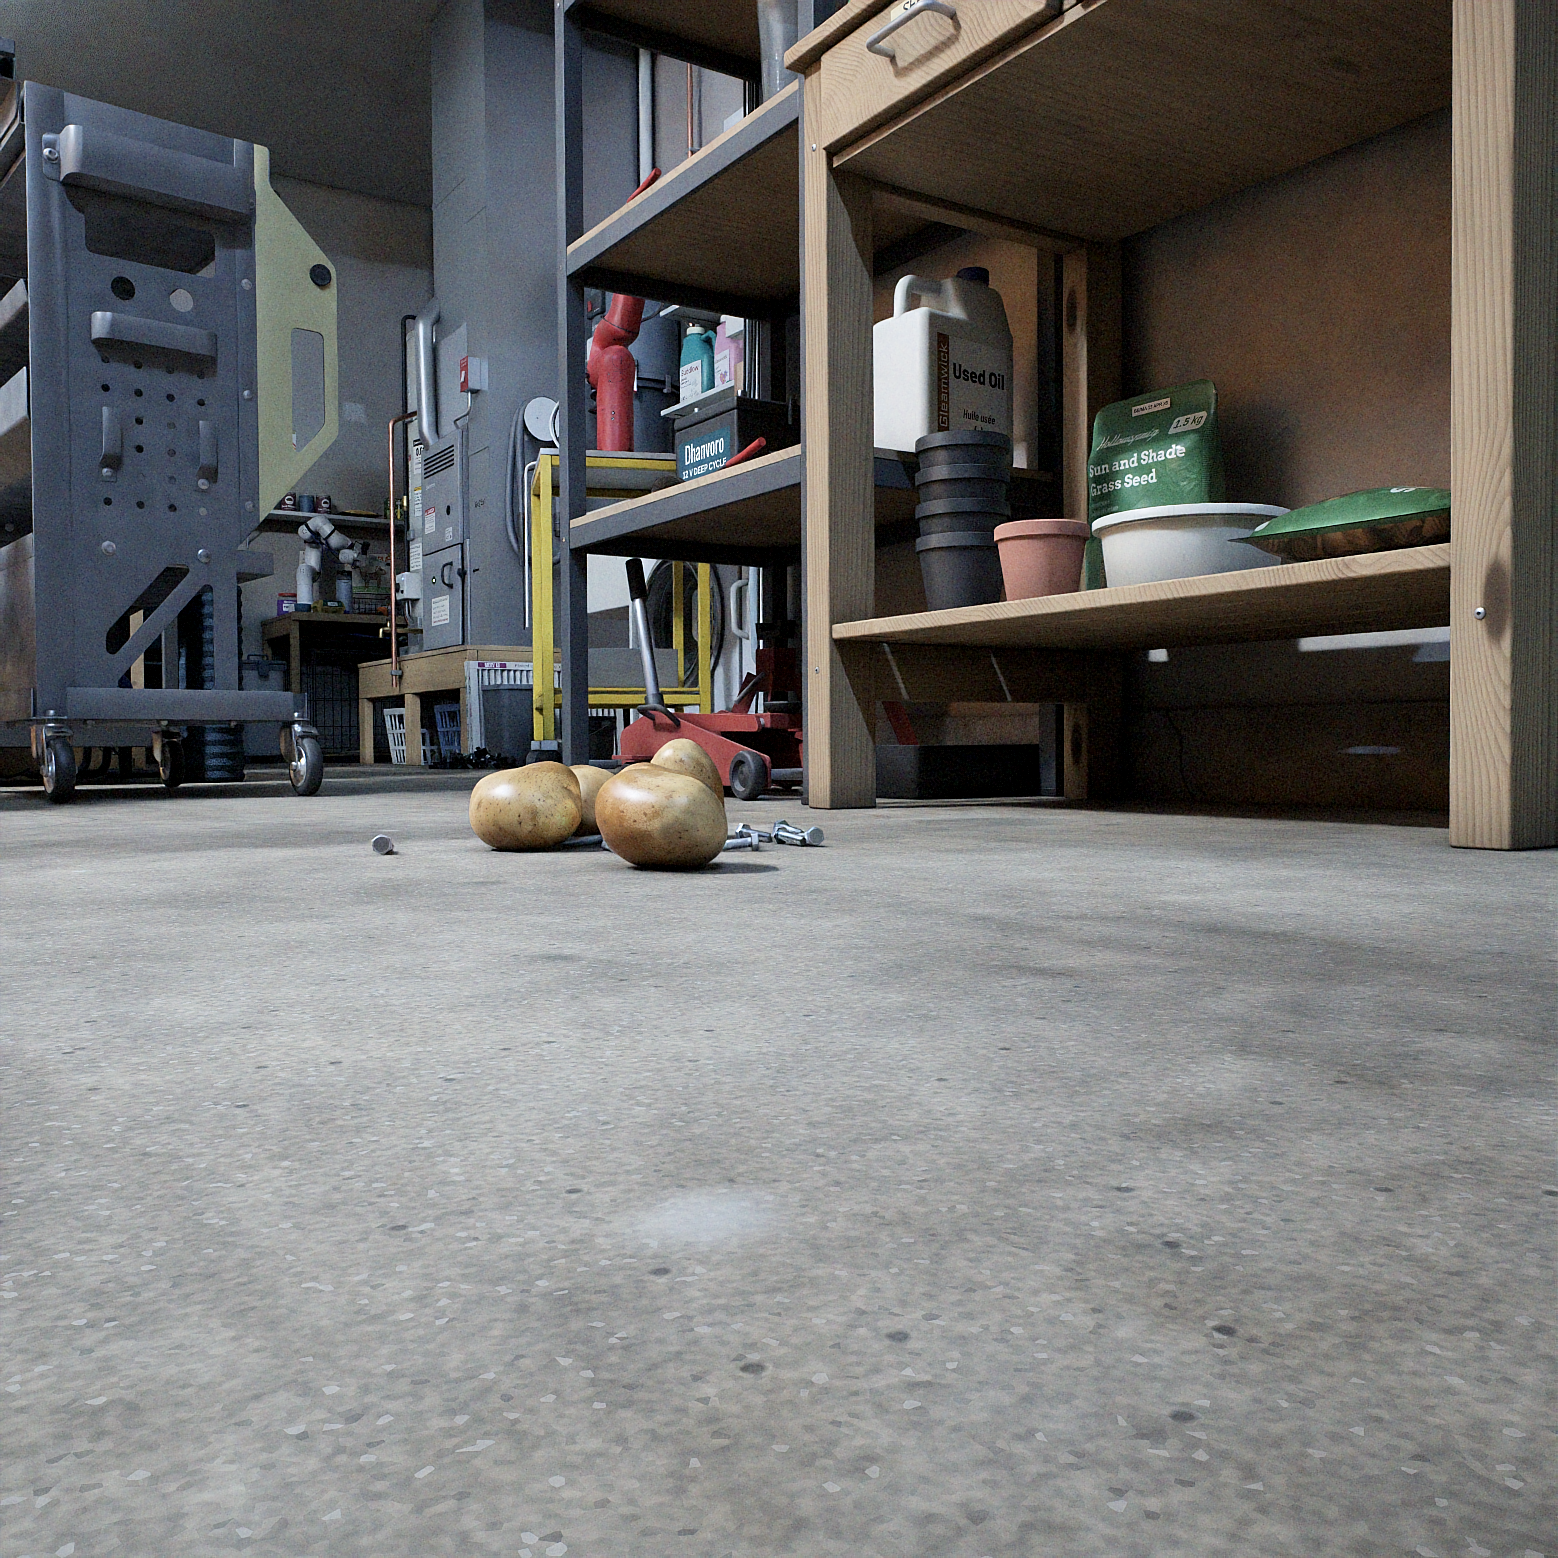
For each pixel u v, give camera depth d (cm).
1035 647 176.1
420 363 558.7
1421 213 153.4
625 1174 24.5
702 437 230.7
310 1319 18.4
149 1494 14.1
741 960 48.8
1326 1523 13.4
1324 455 164.2
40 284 195.3
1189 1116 28.1
